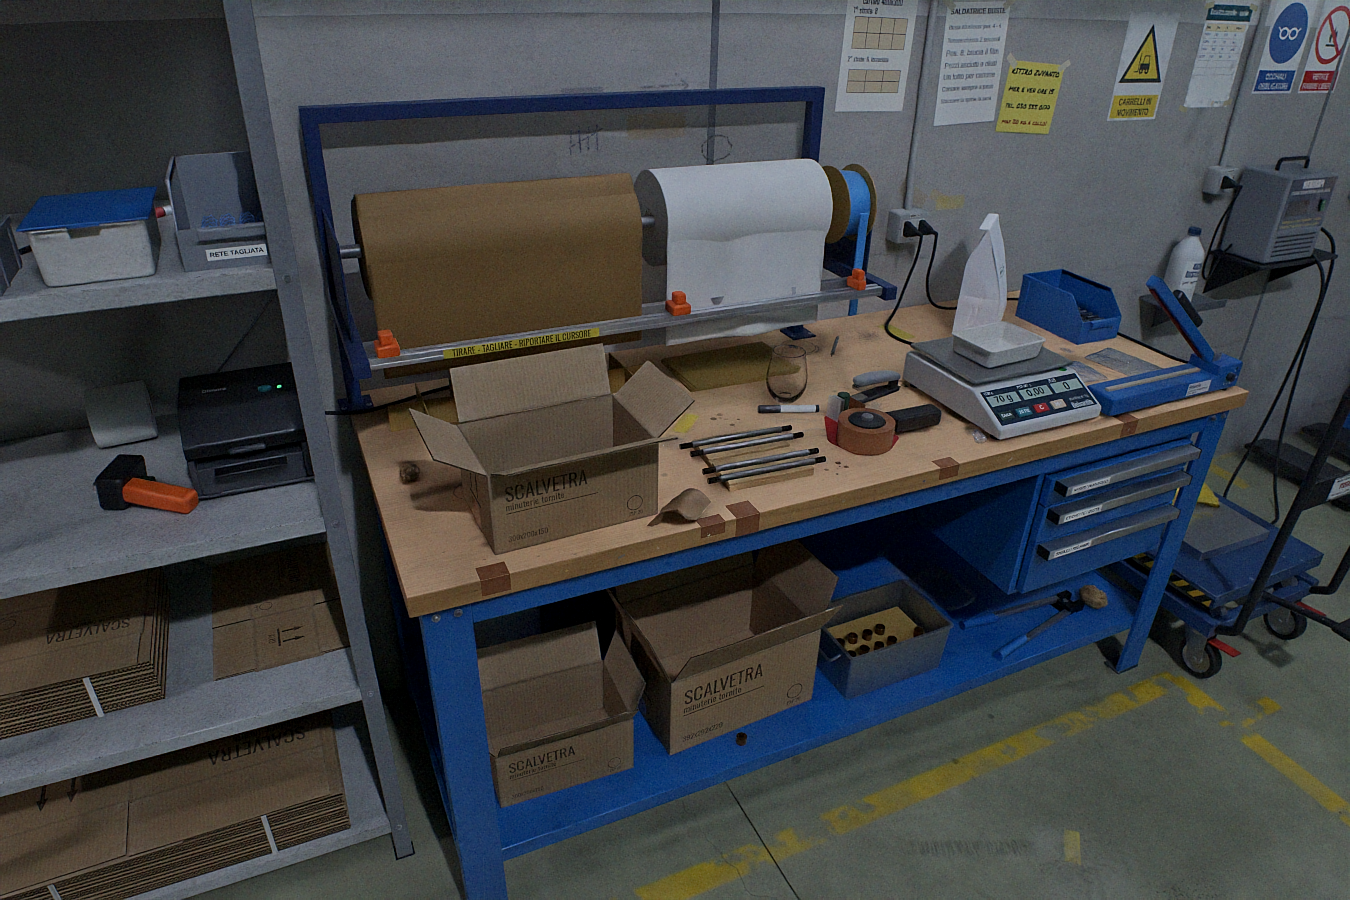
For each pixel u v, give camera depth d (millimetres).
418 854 1971
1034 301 2457
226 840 1758
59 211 1230
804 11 2033
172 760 1862
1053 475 1983
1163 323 3134
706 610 2258
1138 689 2482
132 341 1745
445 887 1902
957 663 2275
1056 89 2447
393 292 1568
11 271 1237
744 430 1872
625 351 2228
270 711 1647
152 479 1532
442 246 1569
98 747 1554
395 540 1492
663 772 1948
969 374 1901
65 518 1484
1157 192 2814
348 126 1739
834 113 2188
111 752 1545
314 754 1892
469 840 1694
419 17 1704
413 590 1376
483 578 1407
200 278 1261
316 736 1936
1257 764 2245
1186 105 2692
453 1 1716
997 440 1861
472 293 1631
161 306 1740
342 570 1571
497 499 1413
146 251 1237
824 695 2166
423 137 1808
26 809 1741
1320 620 2357
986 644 2341
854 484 1690
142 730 1593
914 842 2032
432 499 1606
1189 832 2061
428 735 2018
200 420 1510
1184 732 2341
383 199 1536
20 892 1588
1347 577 2967
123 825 1716
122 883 1698
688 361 2153
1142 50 2516
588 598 2472
